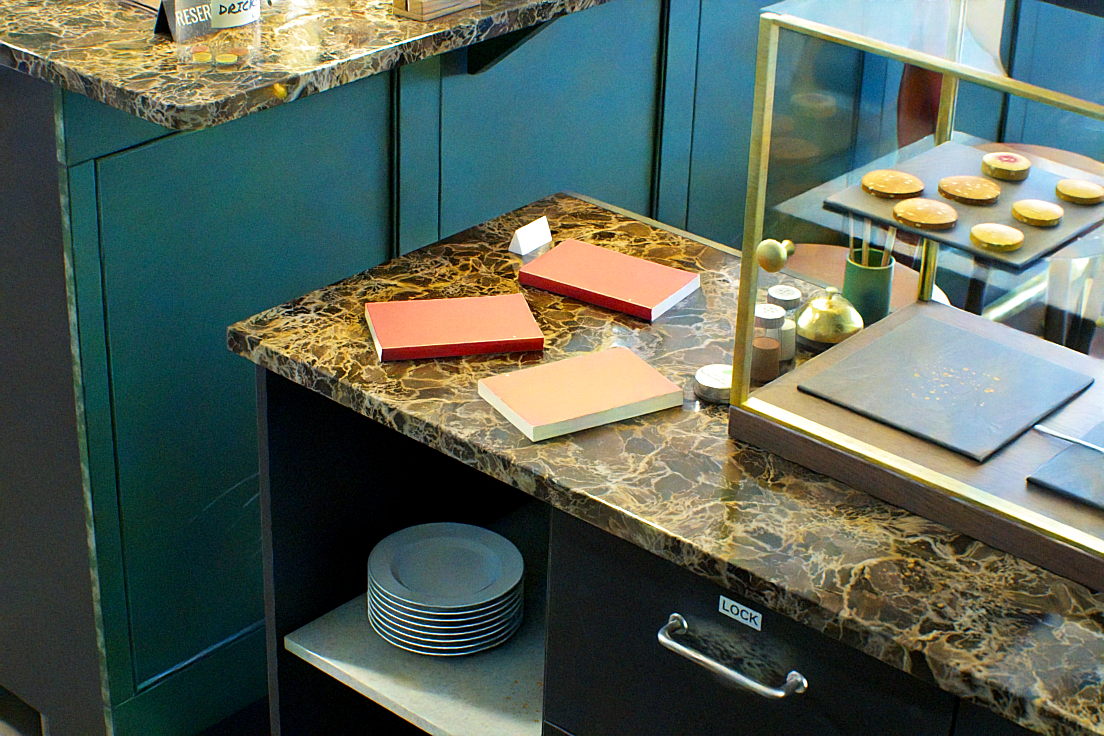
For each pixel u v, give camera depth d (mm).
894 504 1952
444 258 2432
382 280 2371
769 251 1917
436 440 2074
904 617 1781
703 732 1982
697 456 2027
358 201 2779
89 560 2623
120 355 2534
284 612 2460
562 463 2005
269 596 2442
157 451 2639
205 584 2792
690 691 1975
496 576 2463
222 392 2697
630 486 1970
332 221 2752
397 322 2238
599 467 2001
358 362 2184
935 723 1779
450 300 2293
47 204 2416
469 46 2829
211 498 2746
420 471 2575
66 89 2322
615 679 2042
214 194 2569
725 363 2211
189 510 2721
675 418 2096
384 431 2494
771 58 1881
